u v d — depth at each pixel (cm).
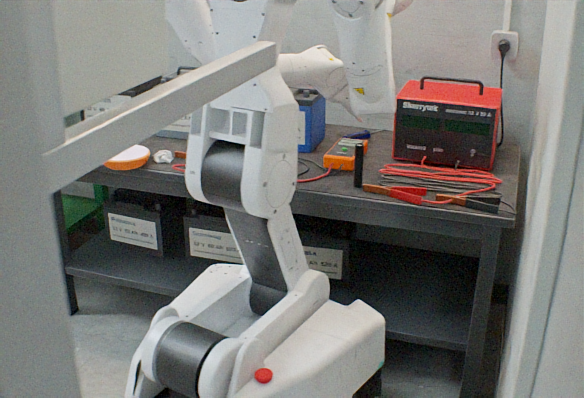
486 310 180.6
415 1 214.4
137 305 241.9
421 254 237.5
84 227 295.1
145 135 73.6
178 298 175.6
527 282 123.9
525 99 214.4
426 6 213.8
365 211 181.9
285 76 166.8
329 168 192.4
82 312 236.7
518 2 203.9
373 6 124.1
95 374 204.2
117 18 70.2
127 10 71.8
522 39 207.7
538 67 209.3
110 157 67.6
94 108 228.6
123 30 71.7
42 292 42.4
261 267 164.7
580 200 57.6
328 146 215.4
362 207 178.0
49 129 57.7
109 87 70.8
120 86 72.8
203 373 138.2
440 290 214.6
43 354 43.2
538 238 110.0
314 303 171.5
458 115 191.6
